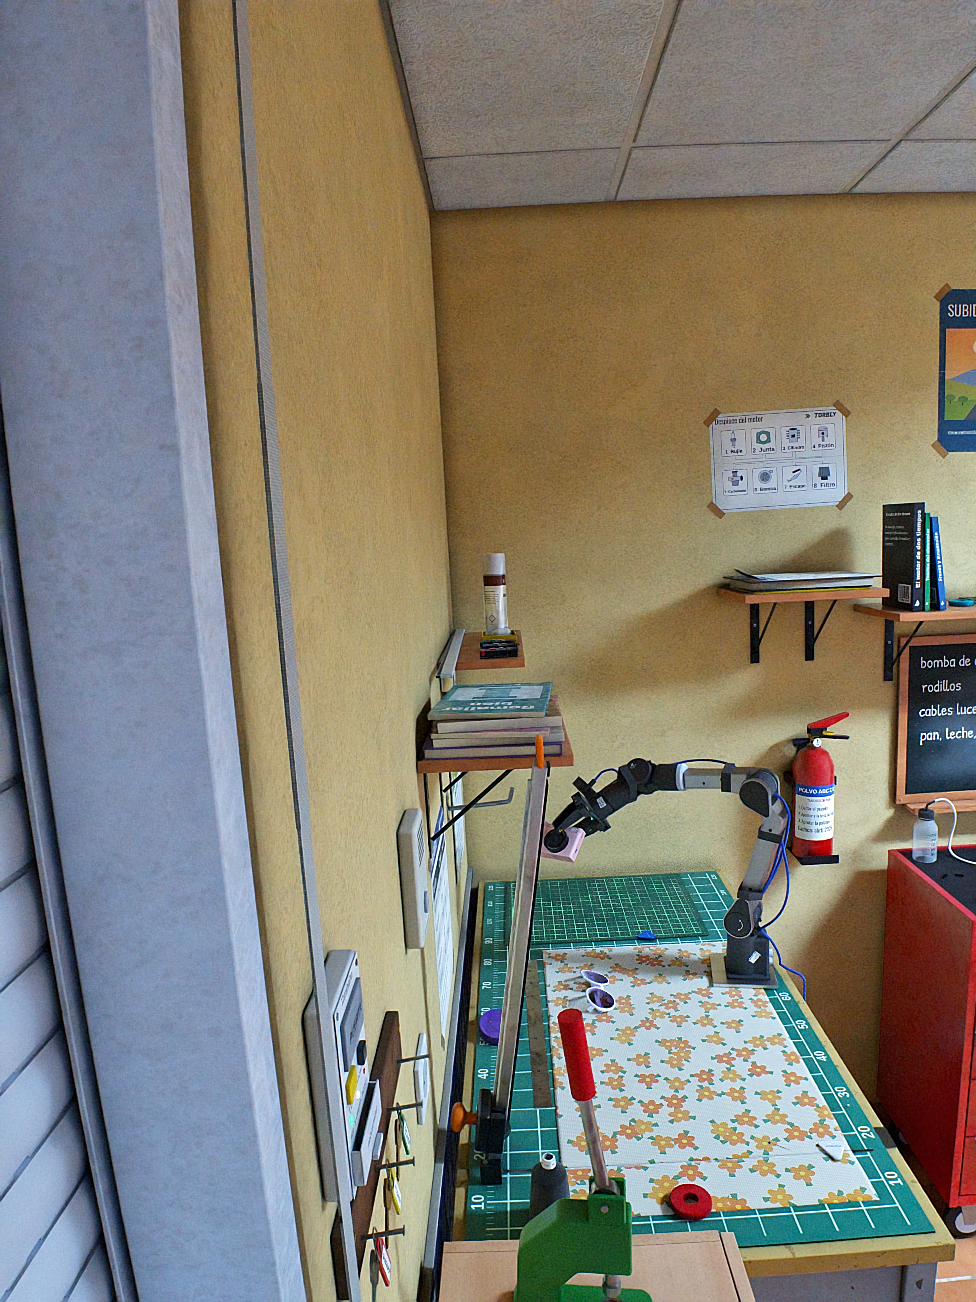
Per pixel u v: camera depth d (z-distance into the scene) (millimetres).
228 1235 423
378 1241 631
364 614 877
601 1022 1605
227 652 411
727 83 1493
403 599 1209
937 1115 2004
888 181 1968
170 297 354
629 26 1302
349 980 603
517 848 2326
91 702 380
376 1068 778
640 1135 1289
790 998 1646
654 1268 967
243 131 405
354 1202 615
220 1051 406
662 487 2173
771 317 2104
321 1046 480
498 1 1222
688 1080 1415
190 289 379
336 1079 555
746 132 1695
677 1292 931
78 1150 409
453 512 2189
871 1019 2396
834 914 2347
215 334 446
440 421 2132
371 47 1115
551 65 1413
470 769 1260
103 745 383
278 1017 499
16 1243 350
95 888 394
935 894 1999
